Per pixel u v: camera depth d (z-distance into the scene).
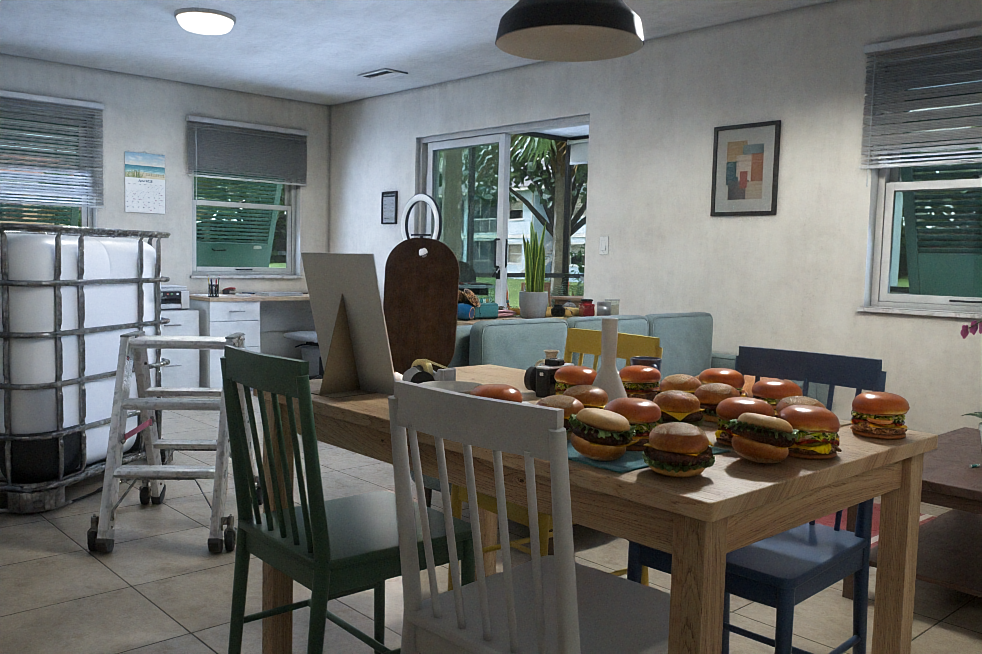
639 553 2.068
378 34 5.296
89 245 3.866
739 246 4.856
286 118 7.590
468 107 6.490
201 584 2.875
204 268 7.283
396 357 2.501
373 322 2.125
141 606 2.685
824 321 4.507
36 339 3.564
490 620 1.546
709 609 1.317
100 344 3.917
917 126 4.094
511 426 1.318
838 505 1.629
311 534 1.870
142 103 6.752
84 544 3.236
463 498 2.565
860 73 4.323
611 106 5.490
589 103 5.623
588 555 3.252
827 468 1.502
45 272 3.572
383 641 2.404
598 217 5.601
